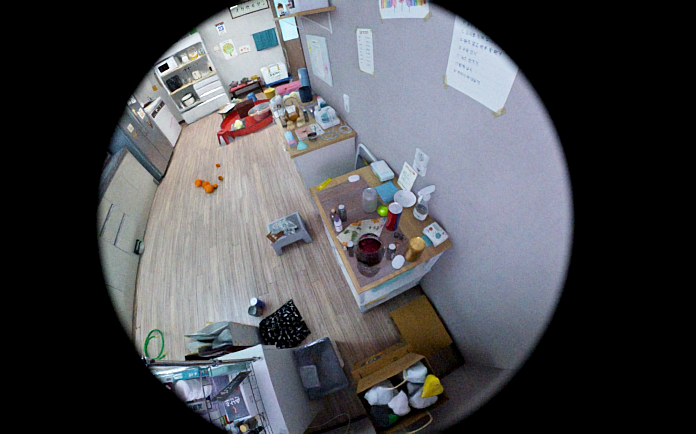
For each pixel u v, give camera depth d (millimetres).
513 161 400
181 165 2884
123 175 1907
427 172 784
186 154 3074
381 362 838
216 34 3045
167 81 3081
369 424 791
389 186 1004
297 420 595
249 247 1781
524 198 405
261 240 1808
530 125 318
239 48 3488
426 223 862
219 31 3020
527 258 445
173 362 299
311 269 1585
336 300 1420
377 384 610
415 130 738
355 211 948
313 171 1457
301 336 1272
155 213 2300
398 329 1141
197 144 3208
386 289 1041
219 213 2088
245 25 3148
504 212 486
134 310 1510
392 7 482
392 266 772
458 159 589
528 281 456
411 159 857
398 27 522
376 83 830
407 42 530
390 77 716
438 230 797
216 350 944
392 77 705
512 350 568
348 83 1096
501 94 349
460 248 755
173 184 2606
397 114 801
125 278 1537
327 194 1033
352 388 1069
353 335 1265
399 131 848
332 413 988
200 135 3419
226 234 1905
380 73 763
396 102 766
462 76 423
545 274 392
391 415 532
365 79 900
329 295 1448
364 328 1282
